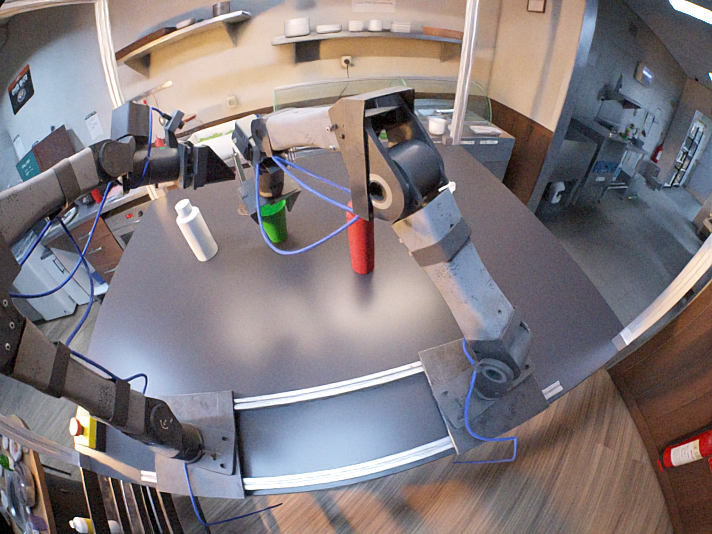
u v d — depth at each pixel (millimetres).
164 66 952
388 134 280
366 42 1359
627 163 3167
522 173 1782
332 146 256
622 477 743
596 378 1214
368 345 474
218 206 763
